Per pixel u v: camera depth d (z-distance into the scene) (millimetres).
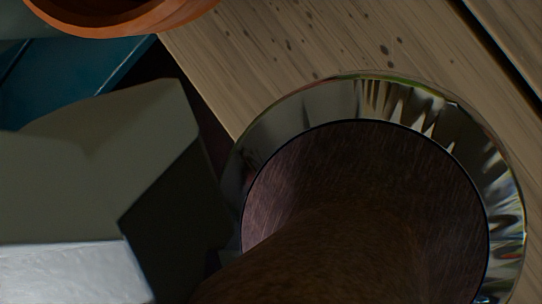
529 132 301
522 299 314
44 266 54
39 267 54
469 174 116
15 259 55
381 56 326
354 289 67
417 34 317
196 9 249
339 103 121
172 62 1413
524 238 120
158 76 1434
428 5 312
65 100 978
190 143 60
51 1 263
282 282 64
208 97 373
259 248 81
